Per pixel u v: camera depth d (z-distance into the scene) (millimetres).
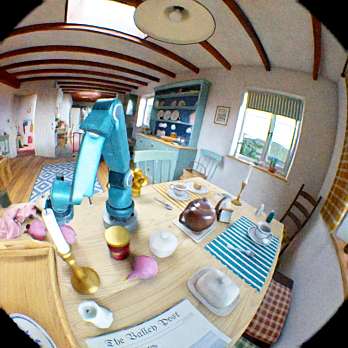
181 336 133
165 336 131
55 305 101
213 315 192
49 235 297
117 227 344
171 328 154
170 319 178
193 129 2000
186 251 415
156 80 2793
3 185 1002
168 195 772
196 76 1988
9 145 1743
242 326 140
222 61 1299
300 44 321
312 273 295
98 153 225
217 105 1797
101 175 2449
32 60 758
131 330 132
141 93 3610
